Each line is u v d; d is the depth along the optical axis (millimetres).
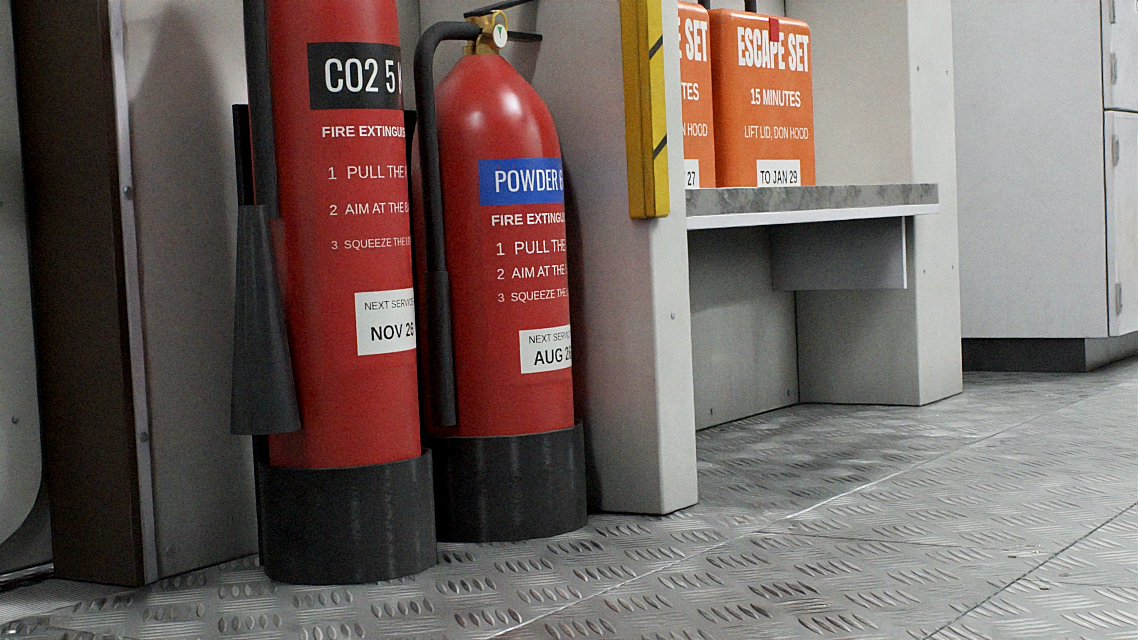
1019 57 2922
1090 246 2882
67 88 1489
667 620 1285
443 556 1572
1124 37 2904
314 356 1463
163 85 1530
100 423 1502
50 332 1529
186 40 1554
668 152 1732
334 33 1446
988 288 2986
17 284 1509
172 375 1539
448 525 1644
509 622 1302
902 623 1243
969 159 2986
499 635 1263
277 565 1493
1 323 1495
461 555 1573
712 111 2028
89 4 1465
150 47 1517
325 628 1311
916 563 1447
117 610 1409
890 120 2531
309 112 1448
